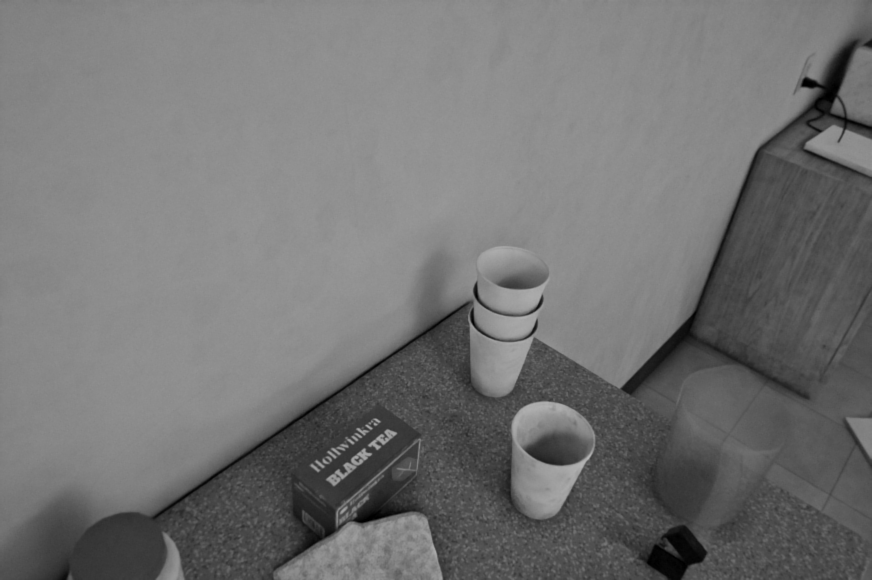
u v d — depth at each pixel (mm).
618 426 928
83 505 684
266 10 593
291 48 630
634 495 844
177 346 685
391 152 803
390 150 800
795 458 2124
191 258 650
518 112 976
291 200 715
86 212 550
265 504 787
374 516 788
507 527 793
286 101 653
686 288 2228
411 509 800
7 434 584
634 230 1583
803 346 2268
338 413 901
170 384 701
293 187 709
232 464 836
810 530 828
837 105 2358
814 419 2262
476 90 876
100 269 582
